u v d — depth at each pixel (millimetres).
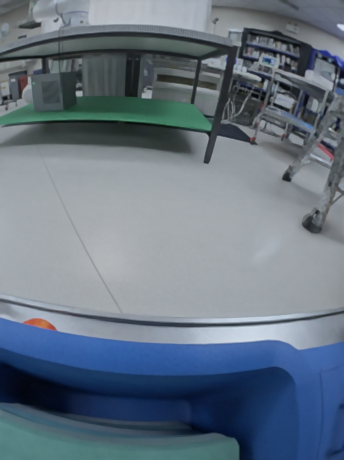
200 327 303
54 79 1157
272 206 1022
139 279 627
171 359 96
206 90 2224
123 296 579
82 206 855
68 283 588
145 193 965
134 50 1583
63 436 86
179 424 167
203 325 301
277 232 862
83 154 1246
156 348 100
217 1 2527
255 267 699
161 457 80
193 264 688
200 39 734
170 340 285
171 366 94
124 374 90
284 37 2096
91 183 992
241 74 1877
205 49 1081
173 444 91
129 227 788
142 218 833
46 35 676
